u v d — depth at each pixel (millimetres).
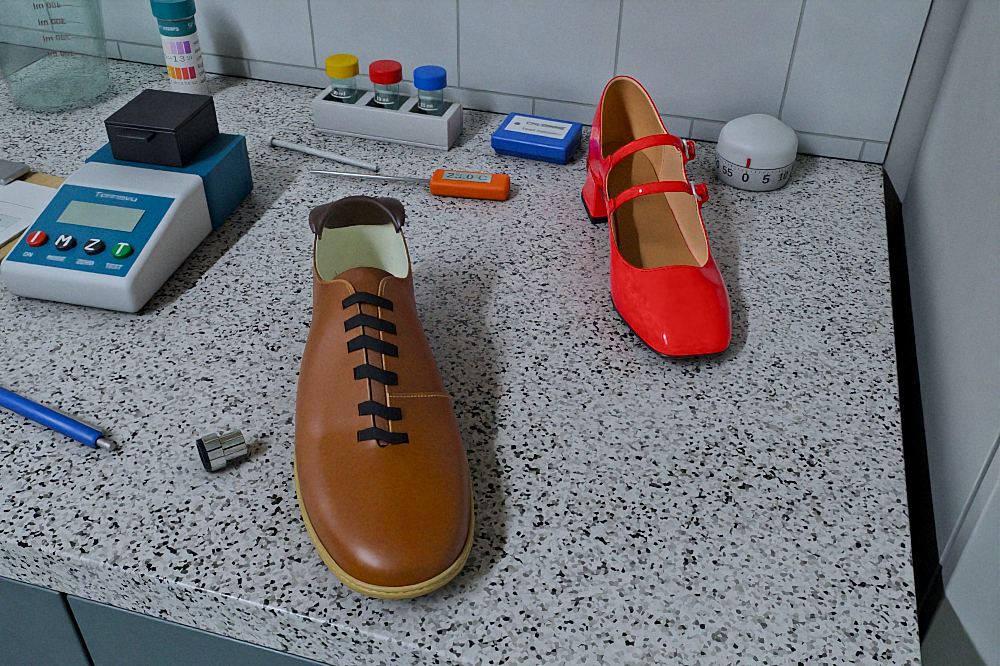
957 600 512
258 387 578
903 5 753
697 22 805
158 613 482
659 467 529
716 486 518
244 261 691
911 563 478
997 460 465
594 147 716
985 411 493
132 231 644
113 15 966
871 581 469
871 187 798
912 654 436
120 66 981
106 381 580
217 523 491
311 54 927
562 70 864
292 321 633
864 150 829
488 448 539
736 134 776
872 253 714
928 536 557
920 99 795
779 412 568
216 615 467
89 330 621
